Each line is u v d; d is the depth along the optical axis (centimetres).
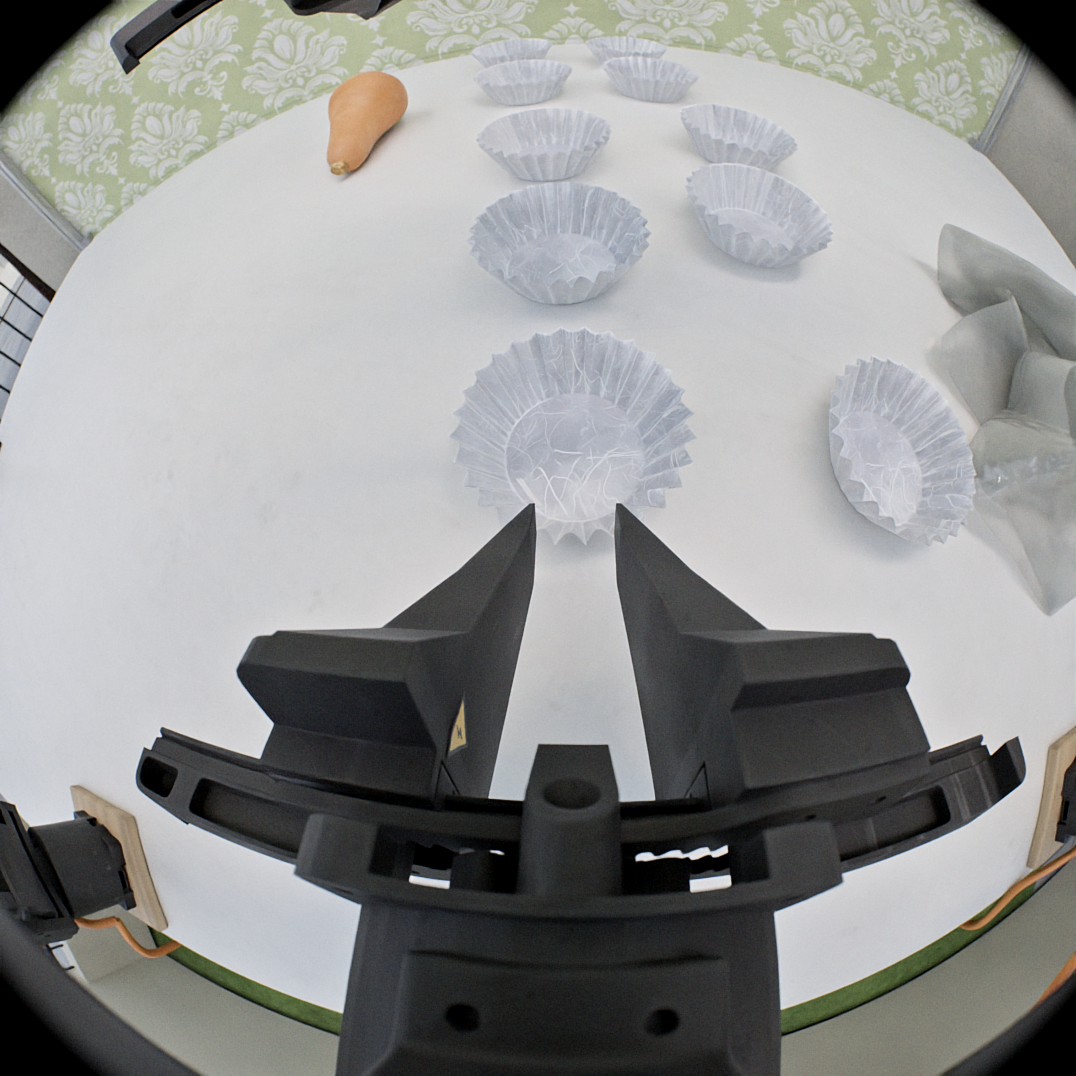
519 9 24.3
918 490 16.1
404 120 26.2
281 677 5.2
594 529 14.4
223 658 17.2
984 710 13.5
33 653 18.6
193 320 22.5
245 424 19.7
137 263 27.2
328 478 18.5
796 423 17.3
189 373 21.3
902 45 15.1
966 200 21.2
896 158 22.4
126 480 20.2
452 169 23.1
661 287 19.3
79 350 25.4
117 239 31.2
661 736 8.5
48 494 21.5
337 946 13.8
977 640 14.3
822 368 17.8
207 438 19.9
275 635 5.5
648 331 18.7
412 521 17.7
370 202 23.0
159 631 17.8
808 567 16.0
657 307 19.0
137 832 15.2
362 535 17.8
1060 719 12.2
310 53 24.5
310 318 20.8
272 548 18.0
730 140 22.4
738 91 25.1
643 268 19.6
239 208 25.8
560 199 18.8
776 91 25.4
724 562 16.3
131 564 18.8
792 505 16.6
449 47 29.1
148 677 17.3
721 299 18.9
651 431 16.8
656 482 15.7
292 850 5.5
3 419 27.5
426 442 18.4
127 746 16.5
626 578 10.8
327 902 14.4
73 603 18.9
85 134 15.9
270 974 13.2
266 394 20.0
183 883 14.6
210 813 5.8
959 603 14.9
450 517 17.6
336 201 23.6
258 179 26.8
